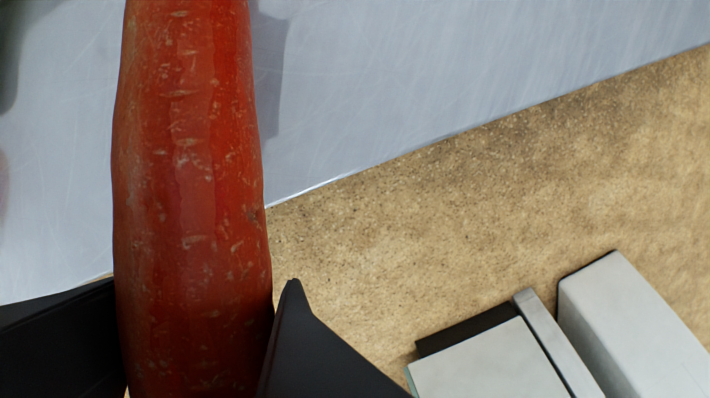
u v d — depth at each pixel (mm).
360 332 1475
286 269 1299
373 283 1382
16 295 172
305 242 1267
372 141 171
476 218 1339
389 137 171
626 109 1255
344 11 146
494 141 1223
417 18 151
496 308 1534
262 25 143
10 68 127
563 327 1585
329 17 146
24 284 170
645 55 173
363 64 156
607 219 1466
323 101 160
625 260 1468
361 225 1274
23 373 57
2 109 133
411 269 1384
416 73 161
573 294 1453
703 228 1667
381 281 1384
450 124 173
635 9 161
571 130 1254
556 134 1250
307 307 83
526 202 1348
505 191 1312
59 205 157
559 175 1325
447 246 1368
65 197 156
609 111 1247
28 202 153
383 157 175
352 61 155
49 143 145
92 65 136
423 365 1442
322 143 168
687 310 1992
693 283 1871
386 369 1595
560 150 1280
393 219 1284
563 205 1387
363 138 170
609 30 164
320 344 64
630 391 1107
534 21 158
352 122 166
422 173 1230
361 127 167
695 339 1080
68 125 143
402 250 1342
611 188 1400
